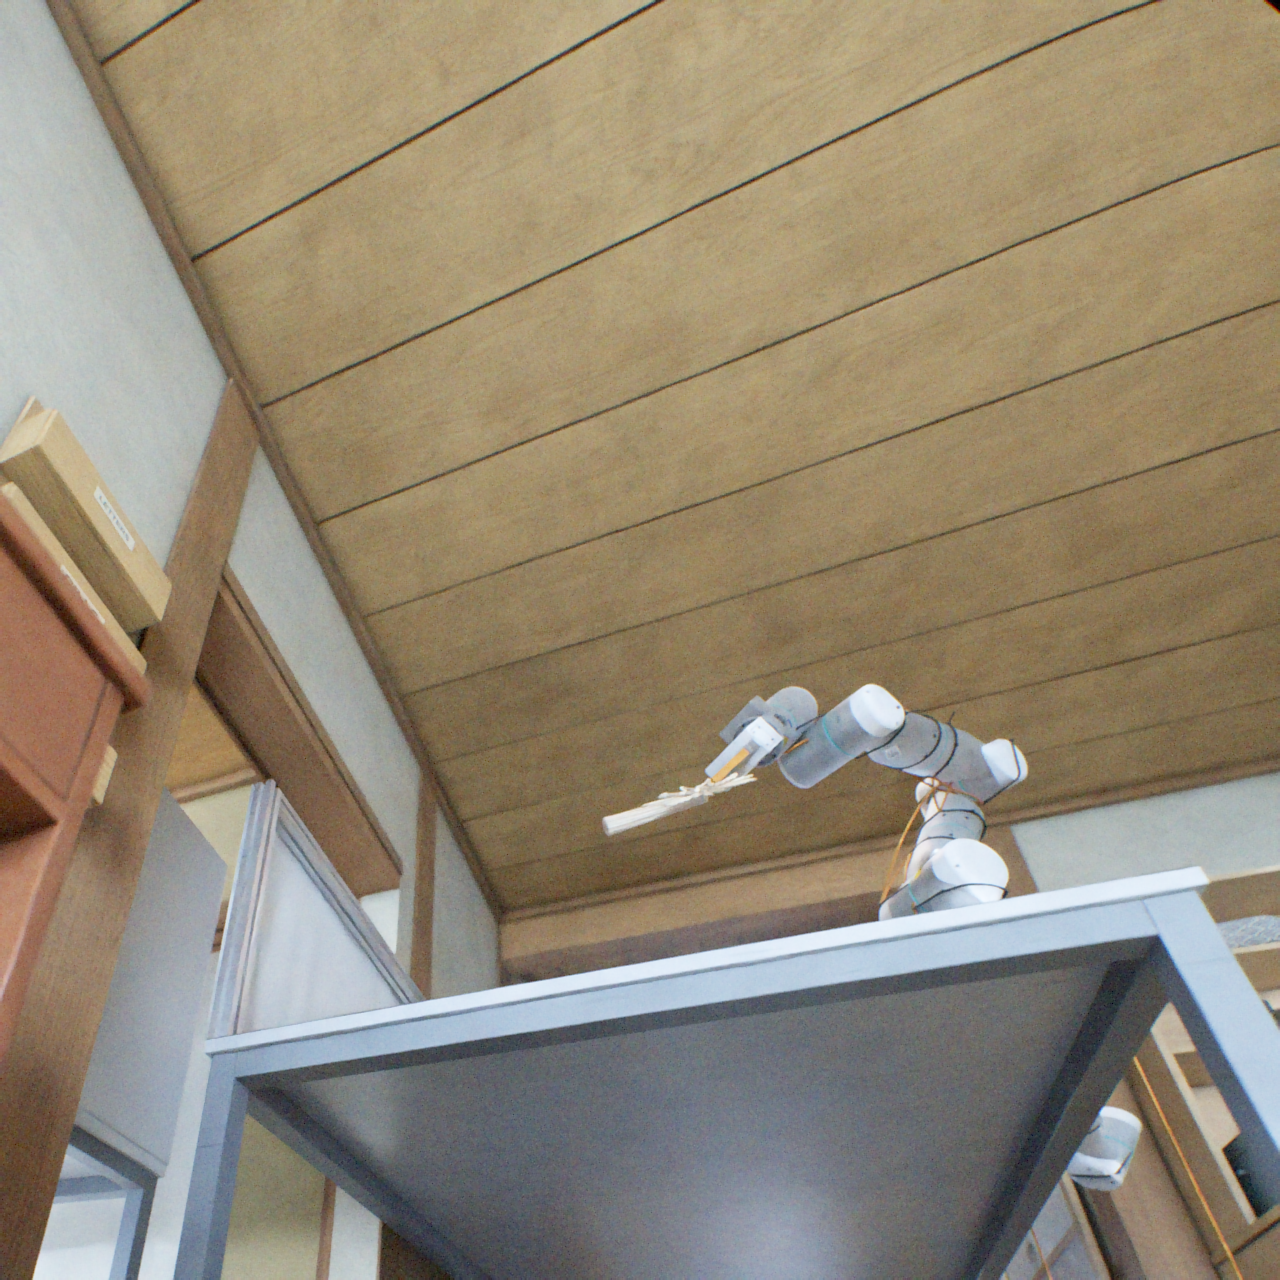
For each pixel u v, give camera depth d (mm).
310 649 2257
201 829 3360
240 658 1957
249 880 1587
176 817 2351
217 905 2488
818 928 3771
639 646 2645
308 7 1585
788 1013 1223
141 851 1393
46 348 1392
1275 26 1521
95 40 1632
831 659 2648
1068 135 1681
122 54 1646
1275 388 2015
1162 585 2410
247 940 1521
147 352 1701
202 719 3198
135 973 2071
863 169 1731
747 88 1645
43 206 1452
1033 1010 1186
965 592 2448
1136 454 2138
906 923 1065
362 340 2004
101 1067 1902
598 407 2098
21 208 1393
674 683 2750
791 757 1722
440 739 2990
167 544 1651
